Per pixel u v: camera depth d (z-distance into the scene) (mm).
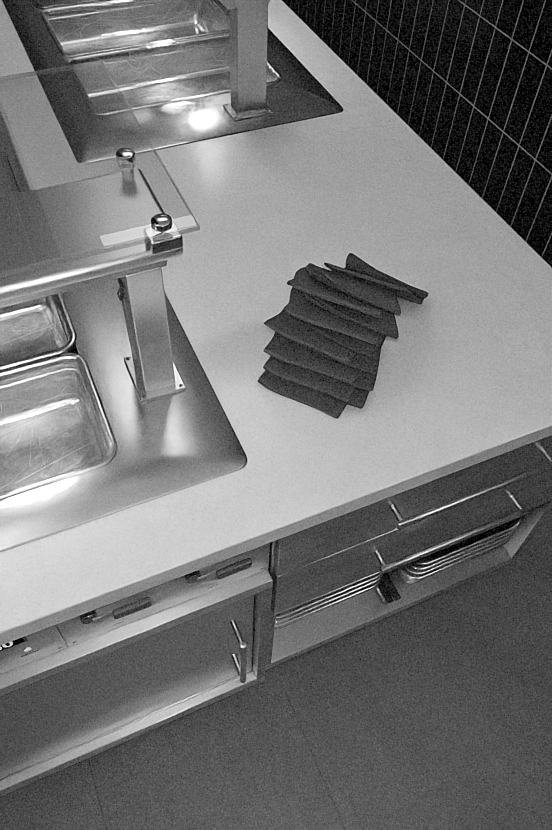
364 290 1184
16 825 1566
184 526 1037
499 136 2715
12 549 1004
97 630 1129
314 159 1646
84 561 996
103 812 1588
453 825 1598
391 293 1215
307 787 1635
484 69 2679
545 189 2575
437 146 3103
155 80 2015
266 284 1371
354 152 1670
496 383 1234
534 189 2627
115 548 1011
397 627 1880
